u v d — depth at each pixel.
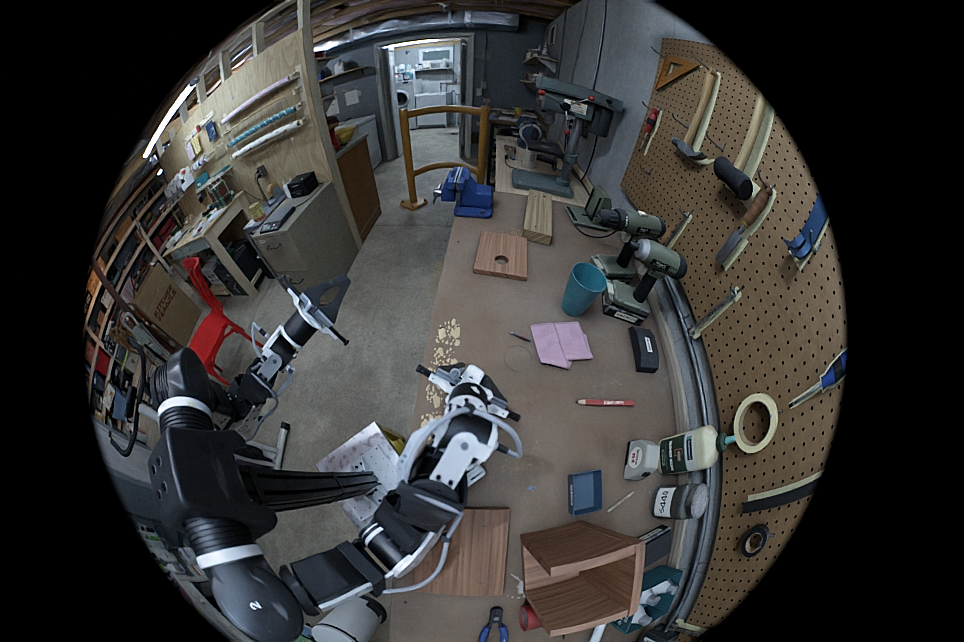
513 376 0.488
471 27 1.099
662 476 0.363
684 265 0.366
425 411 0.450
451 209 2.274
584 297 0.480
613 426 0.432
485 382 0.427
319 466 0.732
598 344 0.528
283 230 1.024
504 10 0.732
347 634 0.353
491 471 0.397
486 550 0.309
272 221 1.030
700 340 0.392
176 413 0.122
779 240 0.113
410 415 1.308
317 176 1.260
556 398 0.466
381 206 2.332
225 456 0.166
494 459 0.408
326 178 1.286
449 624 0.225
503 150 1.264
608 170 0.805
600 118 0.600
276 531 0.847
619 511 0.340
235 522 0.114
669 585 0.157
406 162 1.858
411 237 2.040
